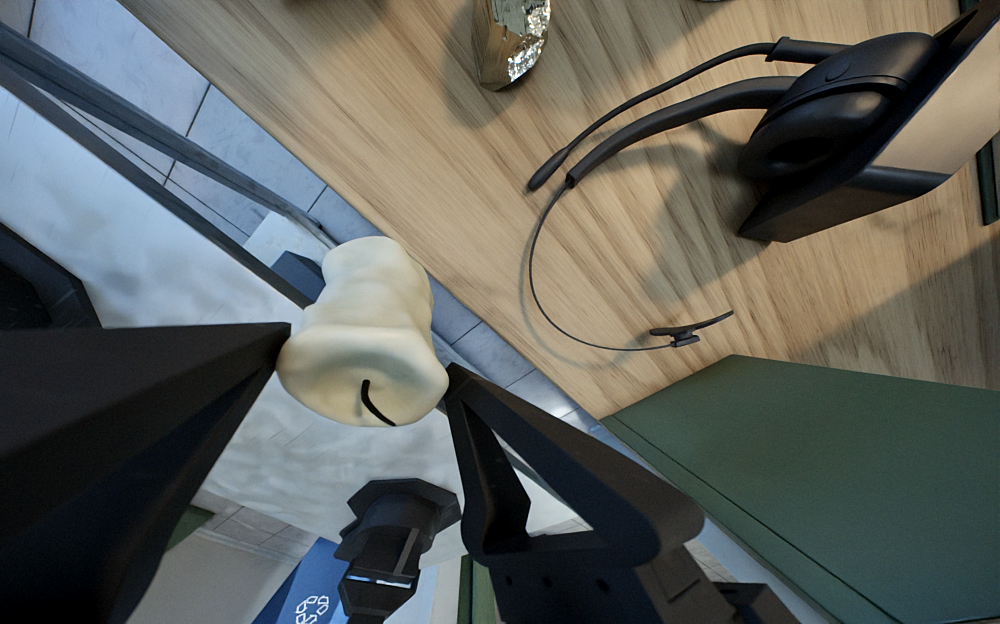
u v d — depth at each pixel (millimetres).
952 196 183
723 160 174
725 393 219
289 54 150
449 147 171
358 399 76
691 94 157
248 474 423
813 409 166
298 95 159
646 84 155
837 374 174
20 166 212
